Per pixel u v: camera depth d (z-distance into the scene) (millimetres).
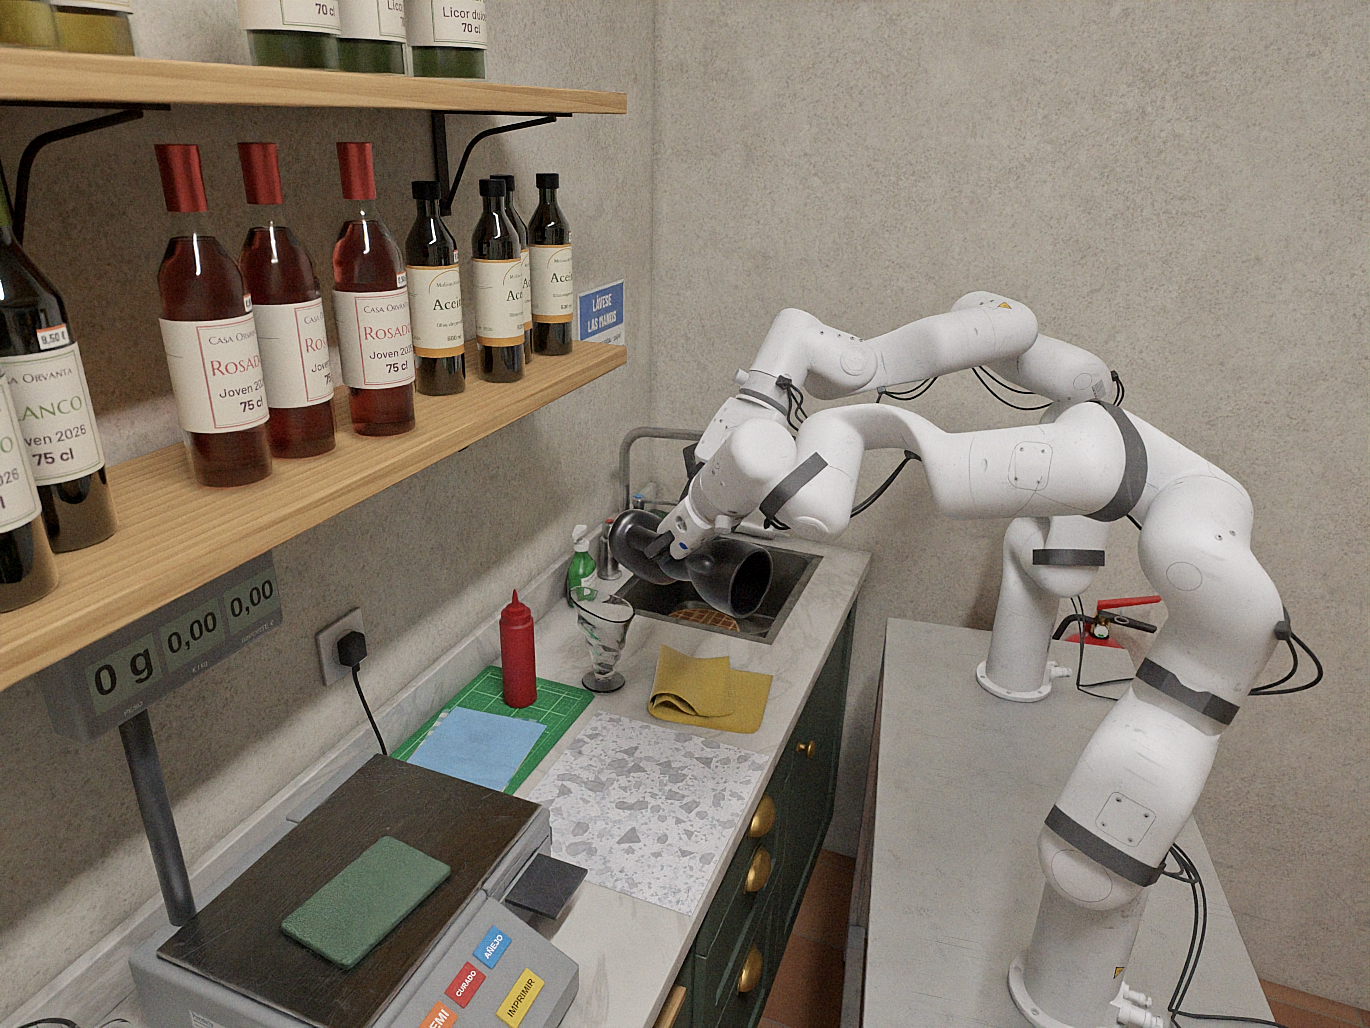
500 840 1067
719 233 1977
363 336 945
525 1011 942
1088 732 1479
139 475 887
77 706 796
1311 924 2037
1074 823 828
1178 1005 994
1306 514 1747
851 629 2149
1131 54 1591
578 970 1012
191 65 657
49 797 911
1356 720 1847
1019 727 1486
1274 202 1591
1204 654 781
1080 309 1766
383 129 1191
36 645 622
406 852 1034
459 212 1370
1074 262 1741
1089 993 962
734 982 1551
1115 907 840
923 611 2117
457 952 959
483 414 1091
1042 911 986
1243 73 1543
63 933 951
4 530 627
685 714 1513
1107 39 1597
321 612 1235
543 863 1108
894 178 1806
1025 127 1691
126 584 687
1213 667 783
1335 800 1920
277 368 883
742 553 1109
